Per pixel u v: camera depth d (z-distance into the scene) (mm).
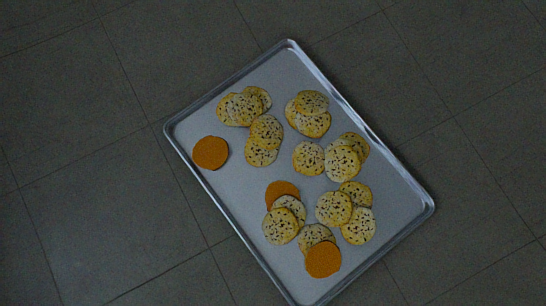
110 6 907
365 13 905
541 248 783
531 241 786
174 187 808
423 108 852
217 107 835
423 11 907
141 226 789
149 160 821
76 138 832
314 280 766
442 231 790
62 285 762
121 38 888
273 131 812
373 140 826
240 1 911
